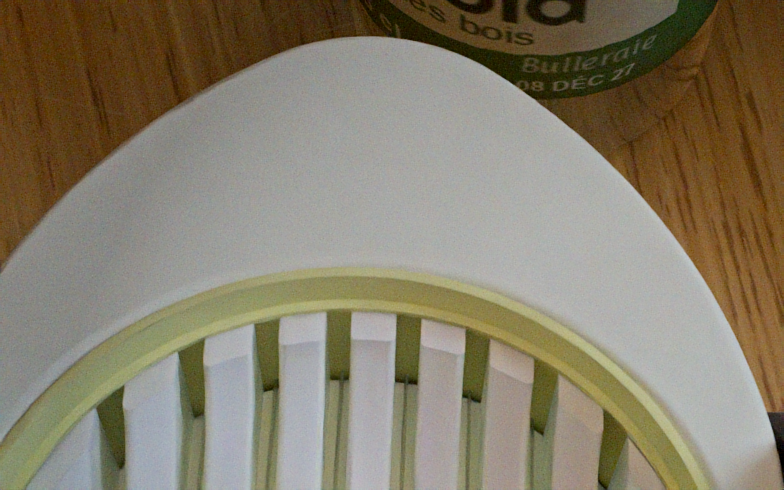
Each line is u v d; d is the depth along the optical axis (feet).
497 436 0.457
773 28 0.824
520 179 0.454
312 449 0.454
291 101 0.452
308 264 0.431
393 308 0.445
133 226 0.426
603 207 0.454
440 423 0.458
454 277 0.437
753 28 0.823
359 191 0.443
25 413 0.399
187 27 0.797
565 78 0.694
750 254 0.791
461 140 0.456
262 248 0.430
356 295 0.442
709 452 0.425
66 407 0.412
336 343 0.468
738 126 0.809
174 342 0.429
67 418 0.415
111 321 0.413
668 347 0.438
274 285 0.428
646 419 0.433
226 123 0.446
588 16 0.643
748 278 0.788
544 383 0.465
